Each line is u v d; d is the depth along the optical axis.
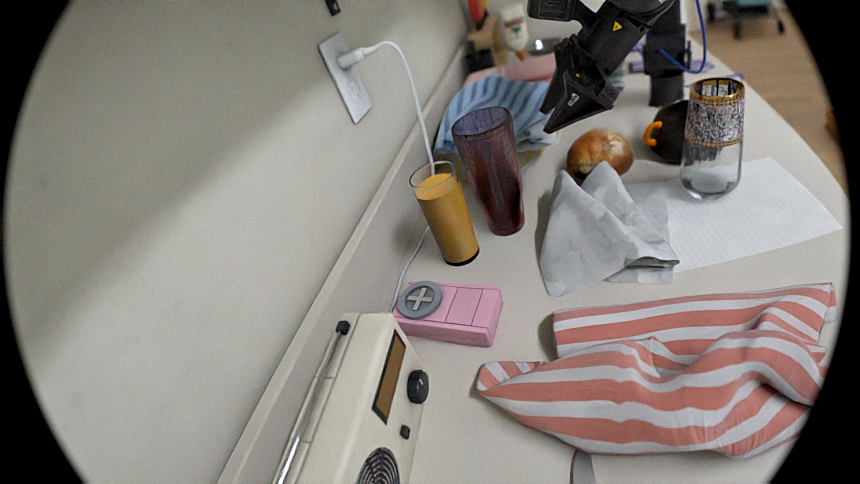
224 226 0.314
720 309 0.310
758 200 0.421
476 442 0.330
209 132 0.308
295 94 0.417
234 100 0.335
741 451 0.219
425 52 0.842
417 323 0.424
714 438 0.220
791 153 0.457
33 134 0.181
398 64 0.693
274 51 0.389
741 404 0.227
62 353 0.188
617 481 0.267
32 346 0.171
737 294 0.320
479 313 0.404
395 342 0.331
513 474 0.299
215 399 0.285
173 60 0.278
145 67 0.255
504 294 0.455
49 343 0.182
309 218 0.419
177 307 0.266
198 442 0.264
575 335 0.354
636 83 0.775
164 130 0.269
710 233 0.413
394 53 0.682
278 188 0.379
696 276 0.379
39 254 0.183
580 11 0.376
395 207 0.577
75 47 0.204
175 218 0.272
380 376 0.300
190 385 0.267
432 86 0.861
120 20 0.235
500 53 1.248
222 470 0.279
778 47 2.534
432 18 0.919
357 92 0.532
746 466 0.234
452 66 0.982
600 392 0.271
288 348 0.364
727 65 2.558
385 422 0.295
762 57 2.487
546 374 0.312
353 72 0.529
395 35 0.694
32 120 0.180
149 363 0.240
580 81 0.384
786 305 0.284
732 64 2.546
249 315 0.329
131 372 0.227
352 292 0.447
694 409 0.223
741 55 2.613
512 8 1.011
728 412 0.221
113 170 0.231
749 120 0.546
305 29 0.442
